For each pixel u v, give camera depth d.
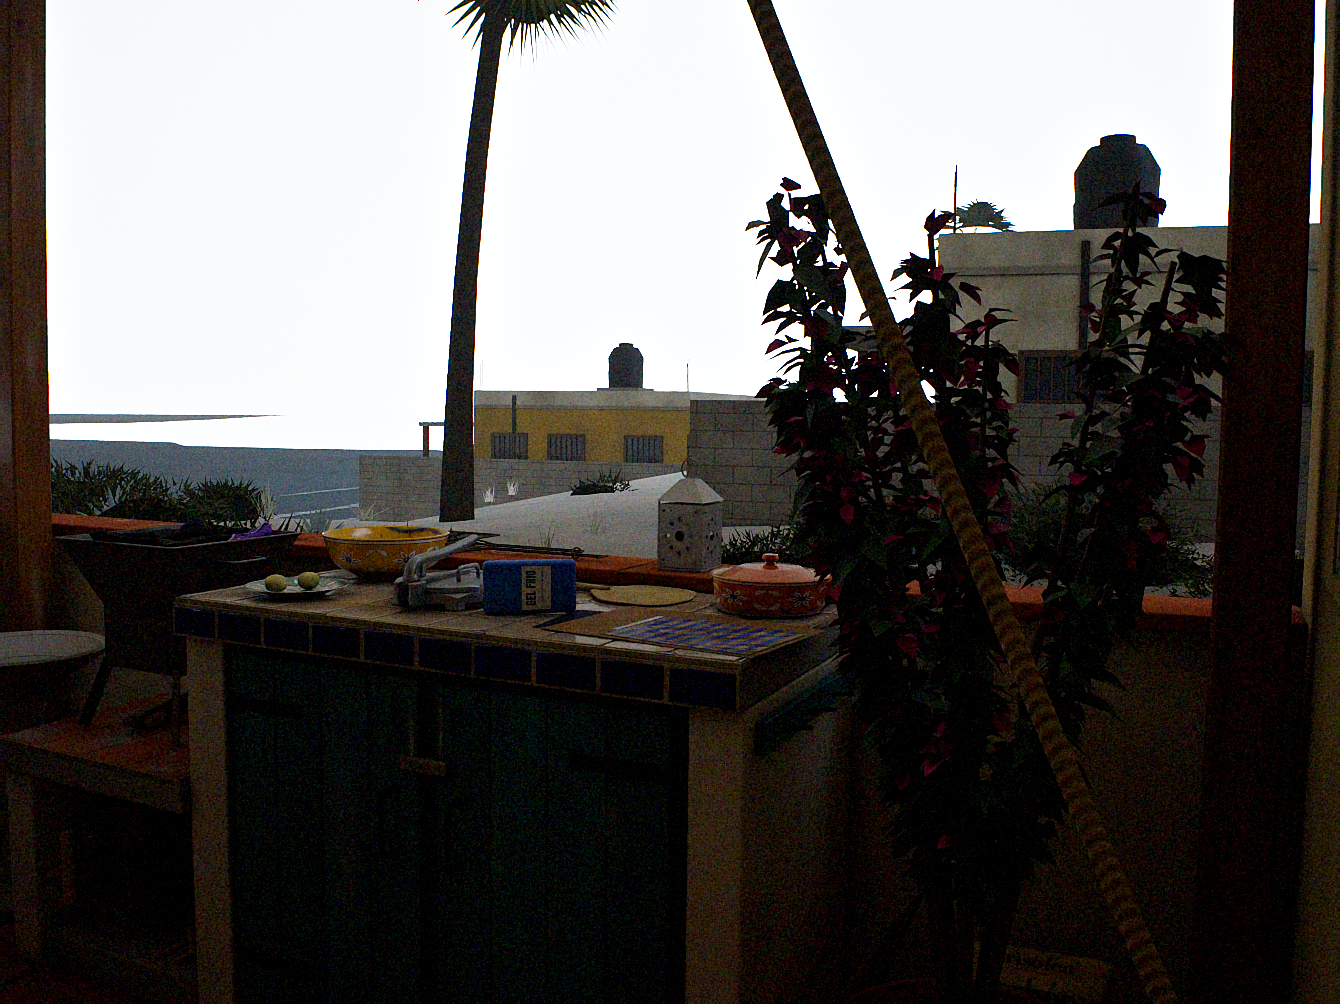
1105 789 1.934
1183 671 1.869
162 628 2.348
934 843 1.550
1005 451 1.725
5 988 2.265
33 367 2.928
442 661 1.810
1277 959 1.828
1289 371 1.630
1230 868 1.703
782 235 1.354
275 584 2.084
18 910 2.386
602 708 1.712
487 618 1.908
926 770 1.414
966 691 1.393
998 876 1.474
